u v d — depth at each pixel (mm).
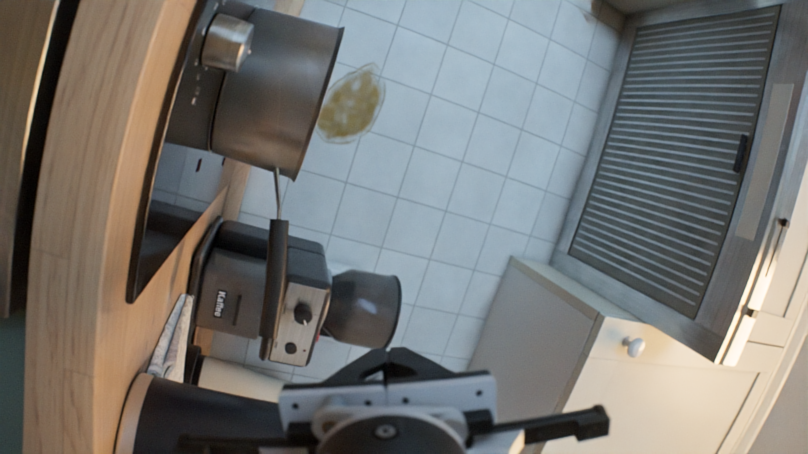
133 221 215
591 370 665
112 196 172
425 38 793
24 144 154
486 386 172
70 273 172
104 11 152
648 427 770
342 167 807
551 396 705
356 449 125
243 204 772
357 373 209
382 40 773
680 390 773
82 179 166
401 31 778
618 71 890
